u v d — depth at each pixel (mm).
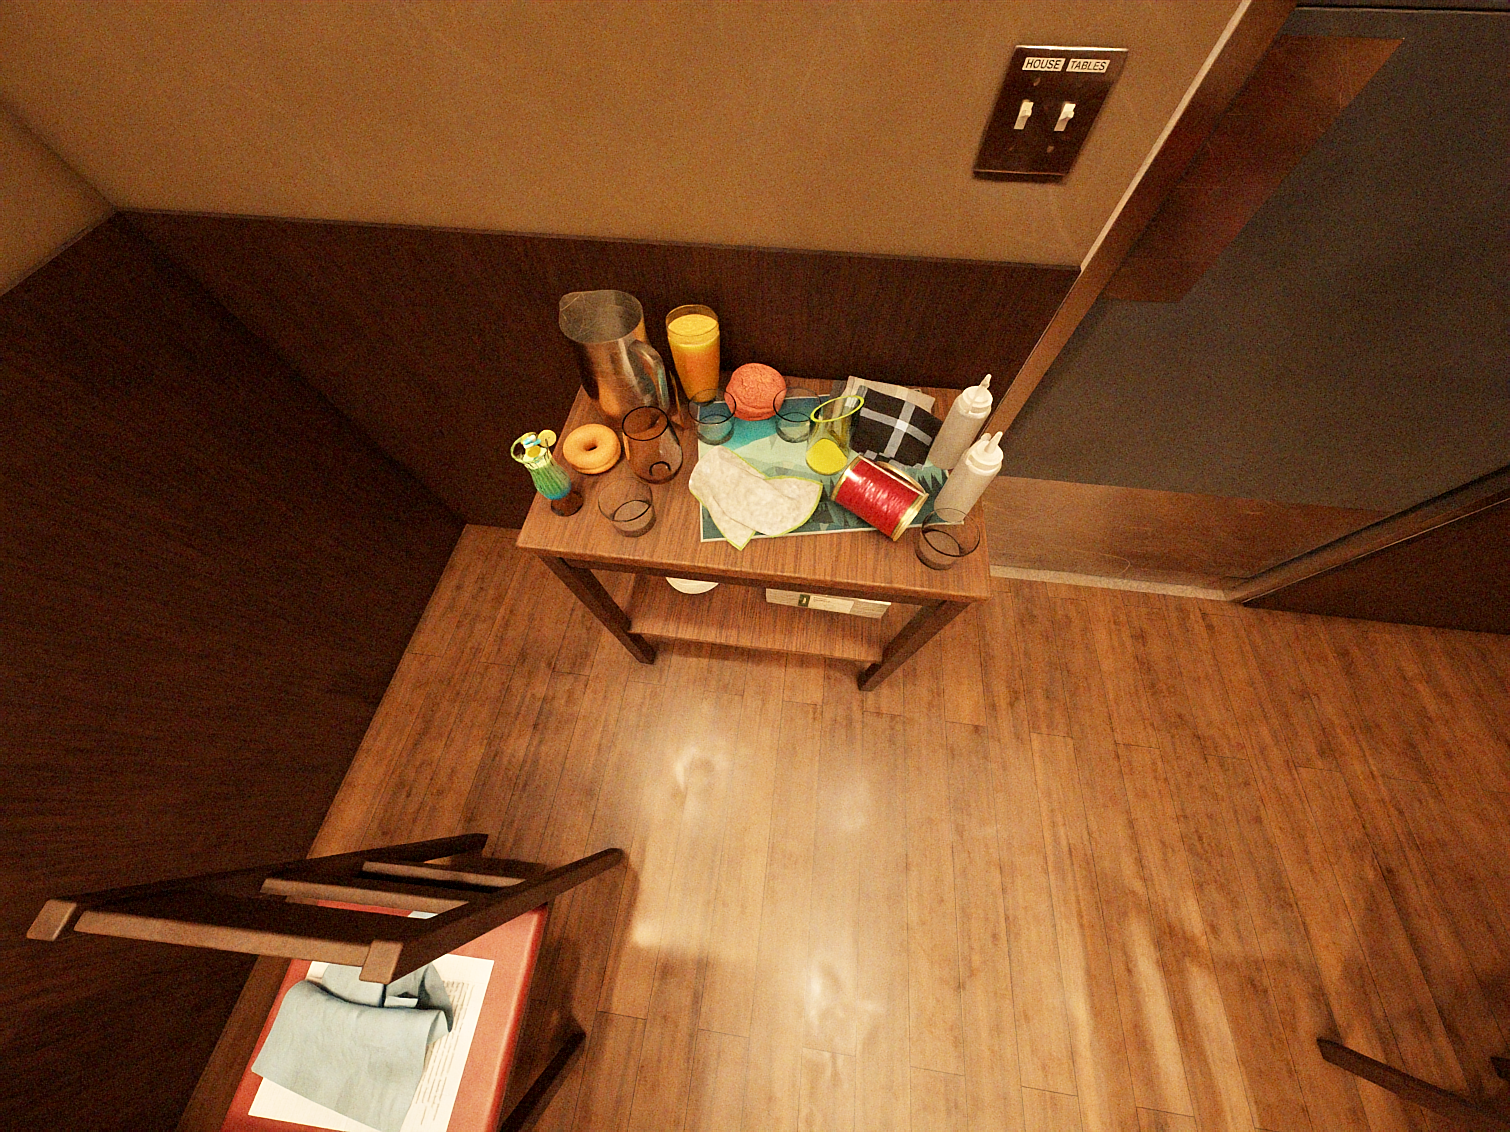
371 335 966
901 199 642
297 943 492
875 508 687
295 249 813
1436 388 830
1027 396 910
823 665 1465
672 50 539
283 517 1099
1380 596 1375
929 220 661
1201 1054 1052
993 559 1565
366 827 1276
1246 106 547
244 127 665
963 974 1120
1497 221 613
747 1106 1022
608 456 783
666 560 729
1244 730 1364
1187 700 1404
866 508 695
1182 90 516
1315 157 580
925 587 703
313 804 1250
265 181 728
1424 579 1270
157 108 657
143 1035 944
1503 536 1077
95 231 767
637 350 686
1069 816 1269
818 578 713
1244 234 661
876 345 837
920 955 1137
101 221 775
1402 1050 1051
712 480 786
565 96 589
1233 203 630
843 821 1269
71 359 757
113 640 840
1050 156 576
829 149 603
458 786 1320
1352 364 810
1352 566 1258
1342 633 1493
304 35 568
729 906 1186
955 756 1341
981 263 695
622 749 1359
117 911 510
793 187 646
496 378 1032
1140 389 908
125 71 623
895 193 637
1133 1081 1033
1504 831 1241
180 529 915
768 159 621
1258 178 603
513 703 1423
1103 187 602
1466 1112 834
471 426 1197
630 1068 1052
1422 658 1454
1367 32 489
